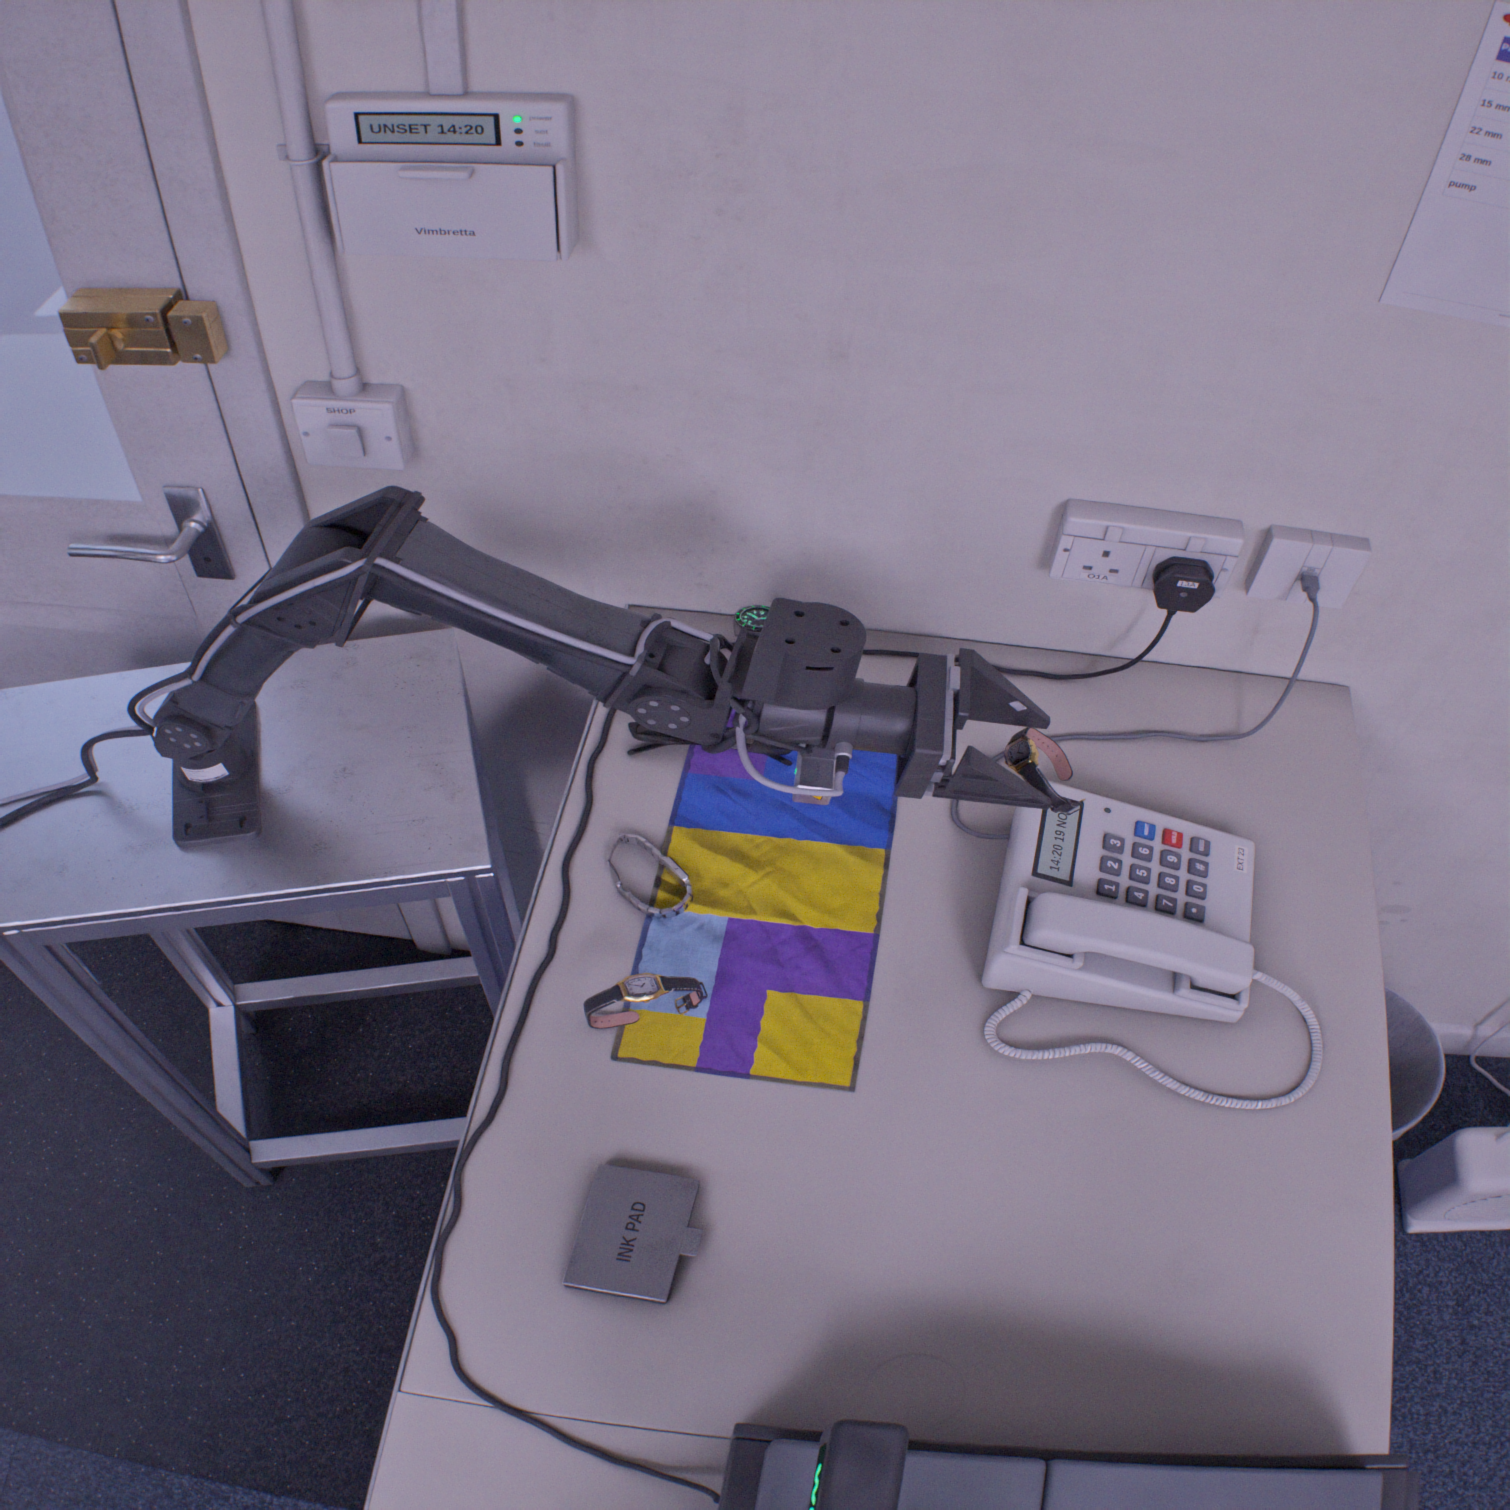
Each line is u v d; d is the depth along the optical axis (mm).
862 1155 1041
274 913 1223
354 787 1264
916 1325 954
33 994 2084
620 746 1284
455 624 964
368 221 968
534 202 944
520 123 899
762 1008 1119
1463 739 1430
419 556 928
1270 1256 991
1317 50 793
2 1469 1584
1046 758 1295
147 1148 1933
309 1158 1819
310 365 1157
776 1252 988
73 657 1606
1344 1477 755
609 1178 1005
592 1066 1080
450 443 1230
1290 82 819
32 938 1182
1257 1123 1065
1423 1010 2018
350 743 1296
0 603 1536
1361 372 1035
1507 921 1758
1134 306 1015
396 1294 1819
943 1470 724
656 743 1282
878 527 1269
